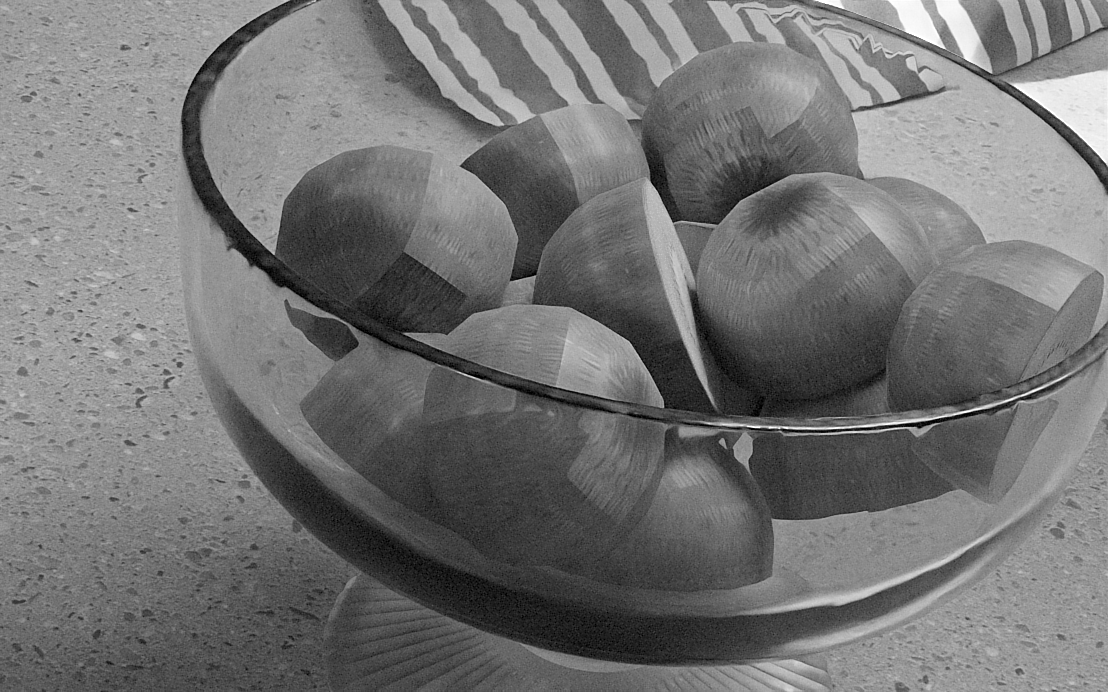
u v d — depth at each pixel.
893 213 0.611
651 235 0.594
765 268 0.603
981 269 0.572
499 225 0.631
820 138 0.678
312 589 0.708
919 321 0.574
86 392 0.772
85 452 0.747
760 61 0.683
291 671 0.678
